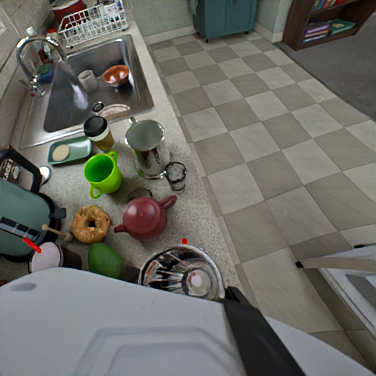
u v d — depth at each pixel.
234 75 2.039
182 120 1.797
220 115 1.748
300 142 1.421
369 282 0.688
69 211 0.492
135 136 0.494
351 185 1.153
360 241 0.983
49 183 0.558
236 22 2.293
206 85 2.020
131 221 0.387
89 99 1.055
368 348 0.805
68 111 0.984
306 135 1.445
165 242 0.407
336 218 1.061
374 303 0.709
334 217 1.066
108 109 0.951
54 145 0.634
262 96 1.789
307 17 1.818
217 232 0.399
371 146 1.281
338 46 2.036
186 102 1.924
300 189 1.212
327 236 1.018
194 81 2.092
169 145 0.563
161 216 0.391
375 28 2.104
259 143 1.499
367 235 0.994
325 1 1.750
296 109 1.618
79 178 0.551
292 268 0.963
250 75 1.997
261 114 1.665
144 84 0.745
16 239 0.367
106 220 0.443
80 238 0.417
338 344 0.812
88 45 1.075
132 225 0.385
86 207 0.460
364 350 0.803
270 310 0.884
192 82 2.087
